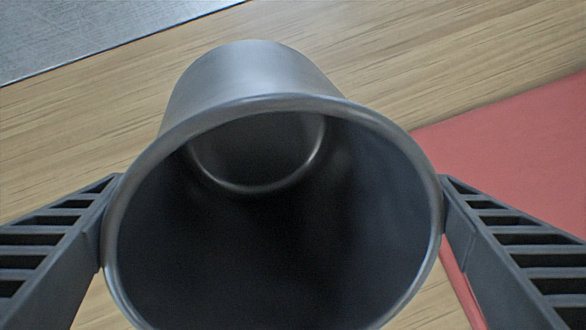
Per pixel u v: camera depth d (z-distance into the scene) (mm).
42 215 100
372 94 294
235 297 142
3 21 309
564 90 289
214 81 124
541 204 270
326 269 149
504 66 300
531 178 275
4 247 88
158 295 120
